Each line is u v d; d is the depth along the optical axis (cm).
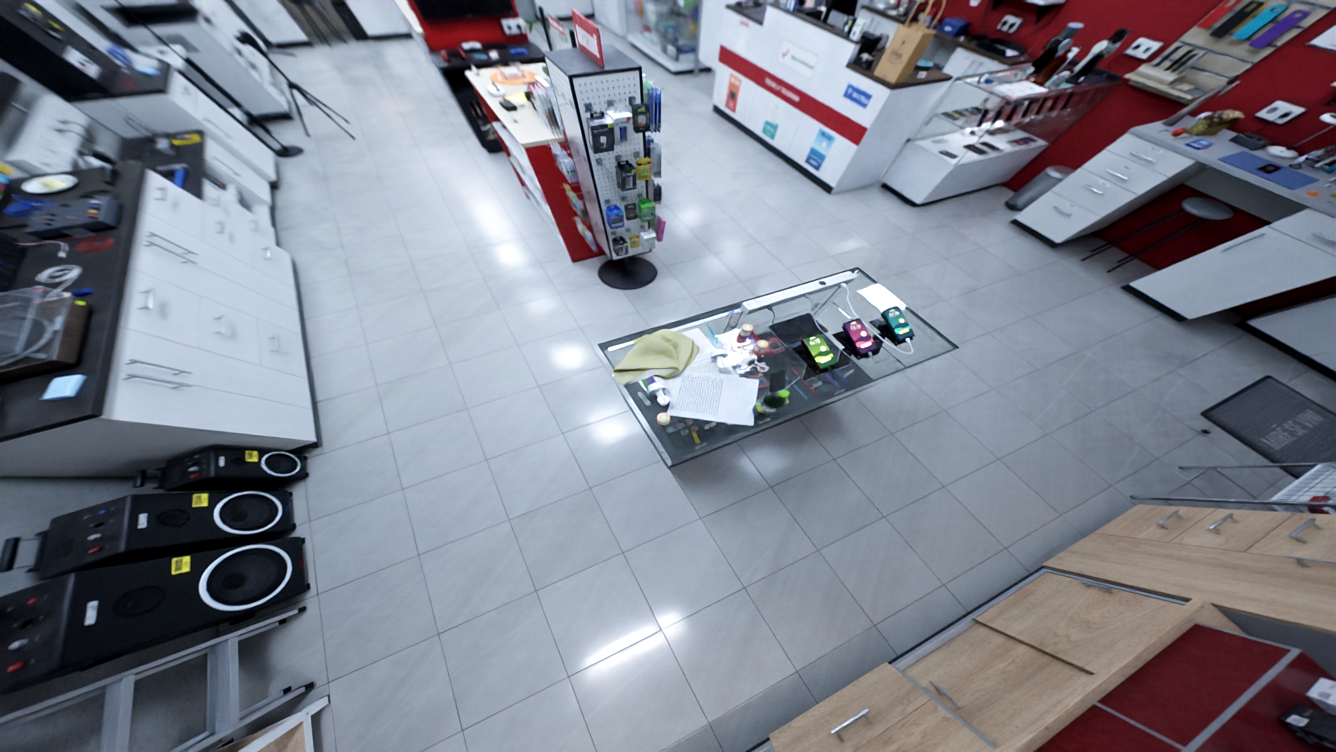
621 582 156.7
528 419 195.0
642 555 162.5
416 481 175.8
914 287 259.4
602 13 503.4
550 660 142.0
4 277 128.8
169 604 110.3
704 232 283.2
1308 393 223.0
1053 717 94.6
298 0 402.7
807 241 282.0
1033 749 91.0
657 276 255.7
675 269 260.1
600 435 191.7
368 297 235.9
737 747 130.9
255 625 131.3
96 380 111.6
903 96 239.5
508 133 226.9
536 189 234.1
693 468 184.2
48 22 201.7
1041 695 106.6
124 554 111.2
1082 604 131.3
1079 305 255.9
